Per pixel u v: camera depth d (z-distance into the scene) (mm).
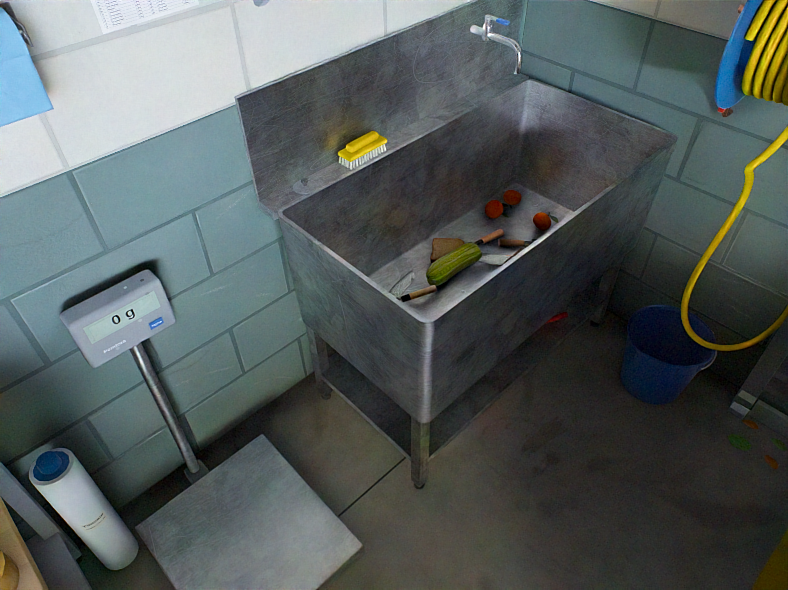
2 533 988
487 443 2079
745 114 1740
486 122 2088
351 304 1561
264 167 1610
